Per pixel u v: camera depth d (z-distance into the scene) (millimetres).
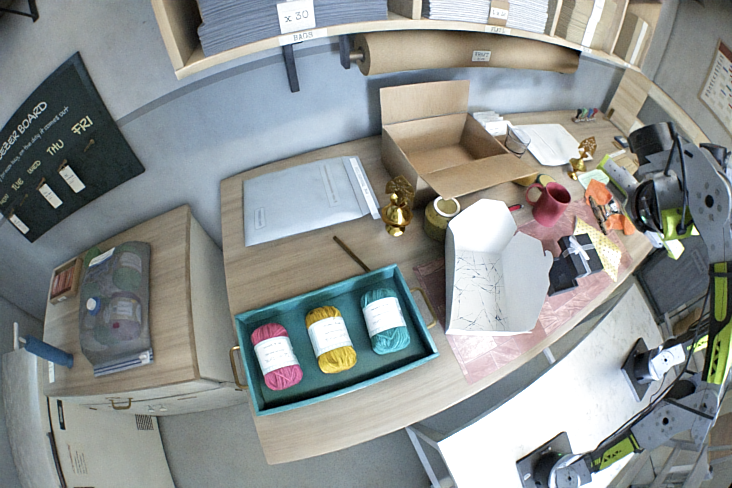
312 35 314
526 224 641
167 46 239
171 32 227
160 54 406
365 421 422
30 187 381
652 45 677
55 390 386
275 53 534
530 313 432
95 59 312
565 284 526
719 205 78
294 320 525
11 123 216
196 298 674
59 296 546
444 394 442
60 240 595
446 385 451
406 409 431
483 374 455
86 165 481
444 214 556
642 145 167
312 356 485
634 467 472
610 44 426
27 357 405
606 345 491
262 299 556
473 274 571
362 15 318
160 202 732
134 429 815
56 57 228
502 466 381
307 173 709
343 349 433
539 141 818
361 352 488
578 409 419
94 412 619
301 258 608
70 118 360
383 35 469
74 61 269
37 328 746
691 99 673
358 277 526
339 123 778
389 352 455
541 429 412
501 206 497
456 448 419
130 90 429
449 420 1112
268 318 527
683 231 130
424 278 572
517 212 665
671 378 373
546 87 881
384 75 686
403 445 1058
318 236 639
